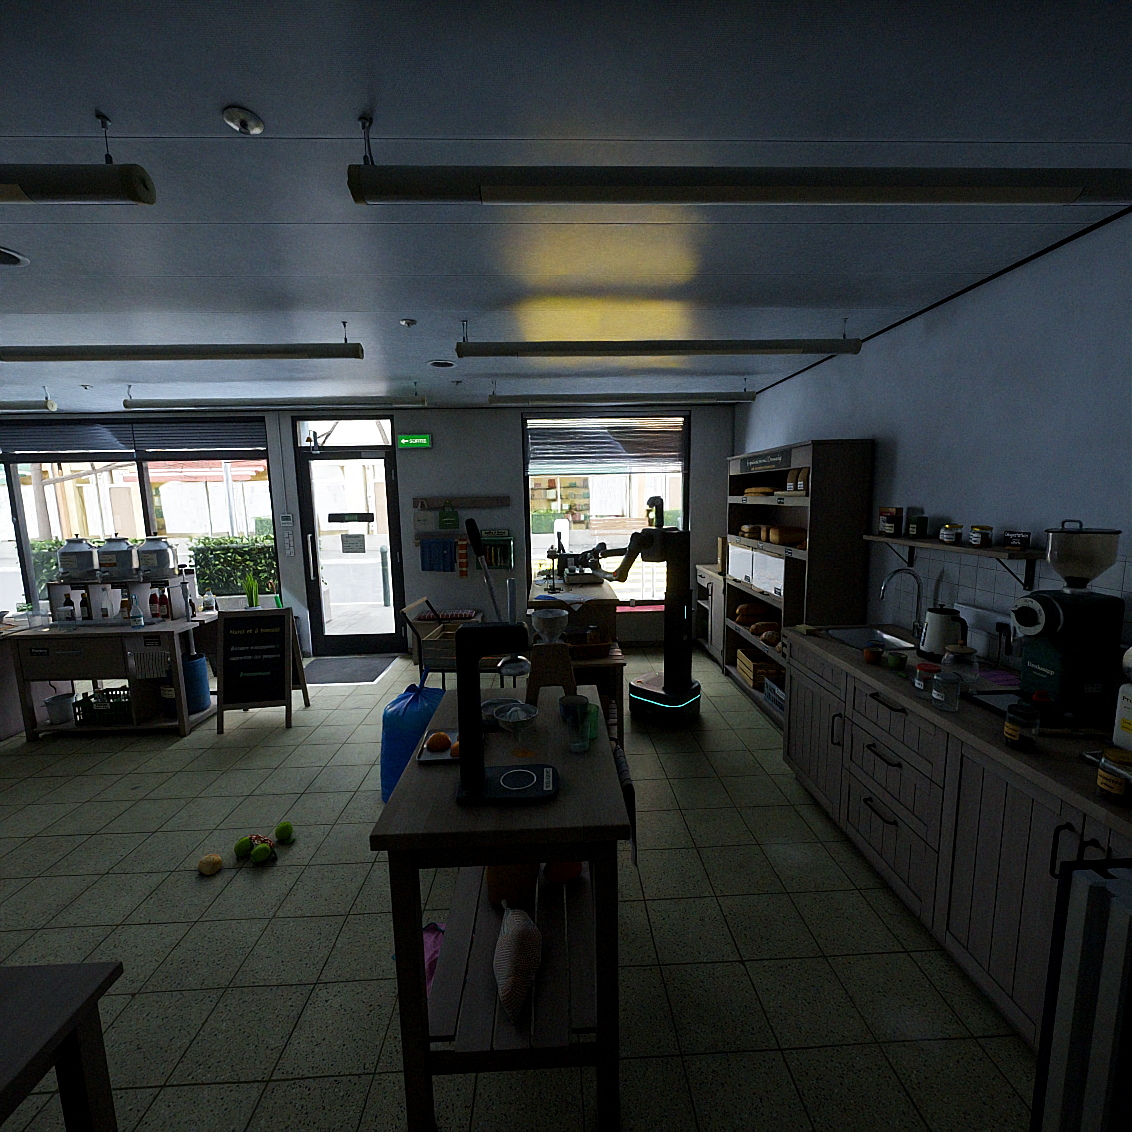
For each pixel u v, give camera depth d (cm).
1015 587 216.2
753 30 101.3
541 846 125.8
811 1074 148.8
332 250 187.5
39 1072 90.7
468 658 129.2
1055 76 114.2
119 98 115.3
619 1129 135.7
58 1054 94.2
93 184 120.2
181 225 168.6
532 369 370.0
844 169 126.4
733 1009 167.9
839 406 343.4
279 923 205.6
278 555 537.3
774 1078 148.0
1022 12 98.6
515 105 119.6
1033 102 121.8
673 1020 164.8
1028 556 195.8
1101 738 156.1
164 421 515.6
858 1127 136.3
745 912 206.6
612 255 195.7
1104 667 169.0
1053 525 199.4
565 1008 142.8
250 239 178.5
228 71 108.6
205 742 361.7
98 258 190.1
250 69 108.2
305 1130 137.9
